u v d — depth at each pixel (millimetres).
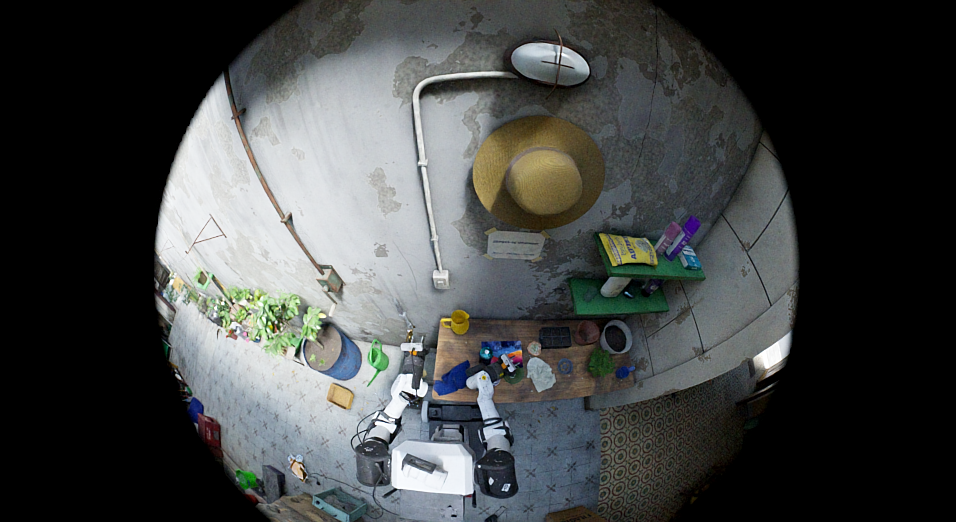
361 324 1622
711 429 1108
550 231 746
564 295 1101
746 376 1330
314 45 214
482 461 507
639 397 993
